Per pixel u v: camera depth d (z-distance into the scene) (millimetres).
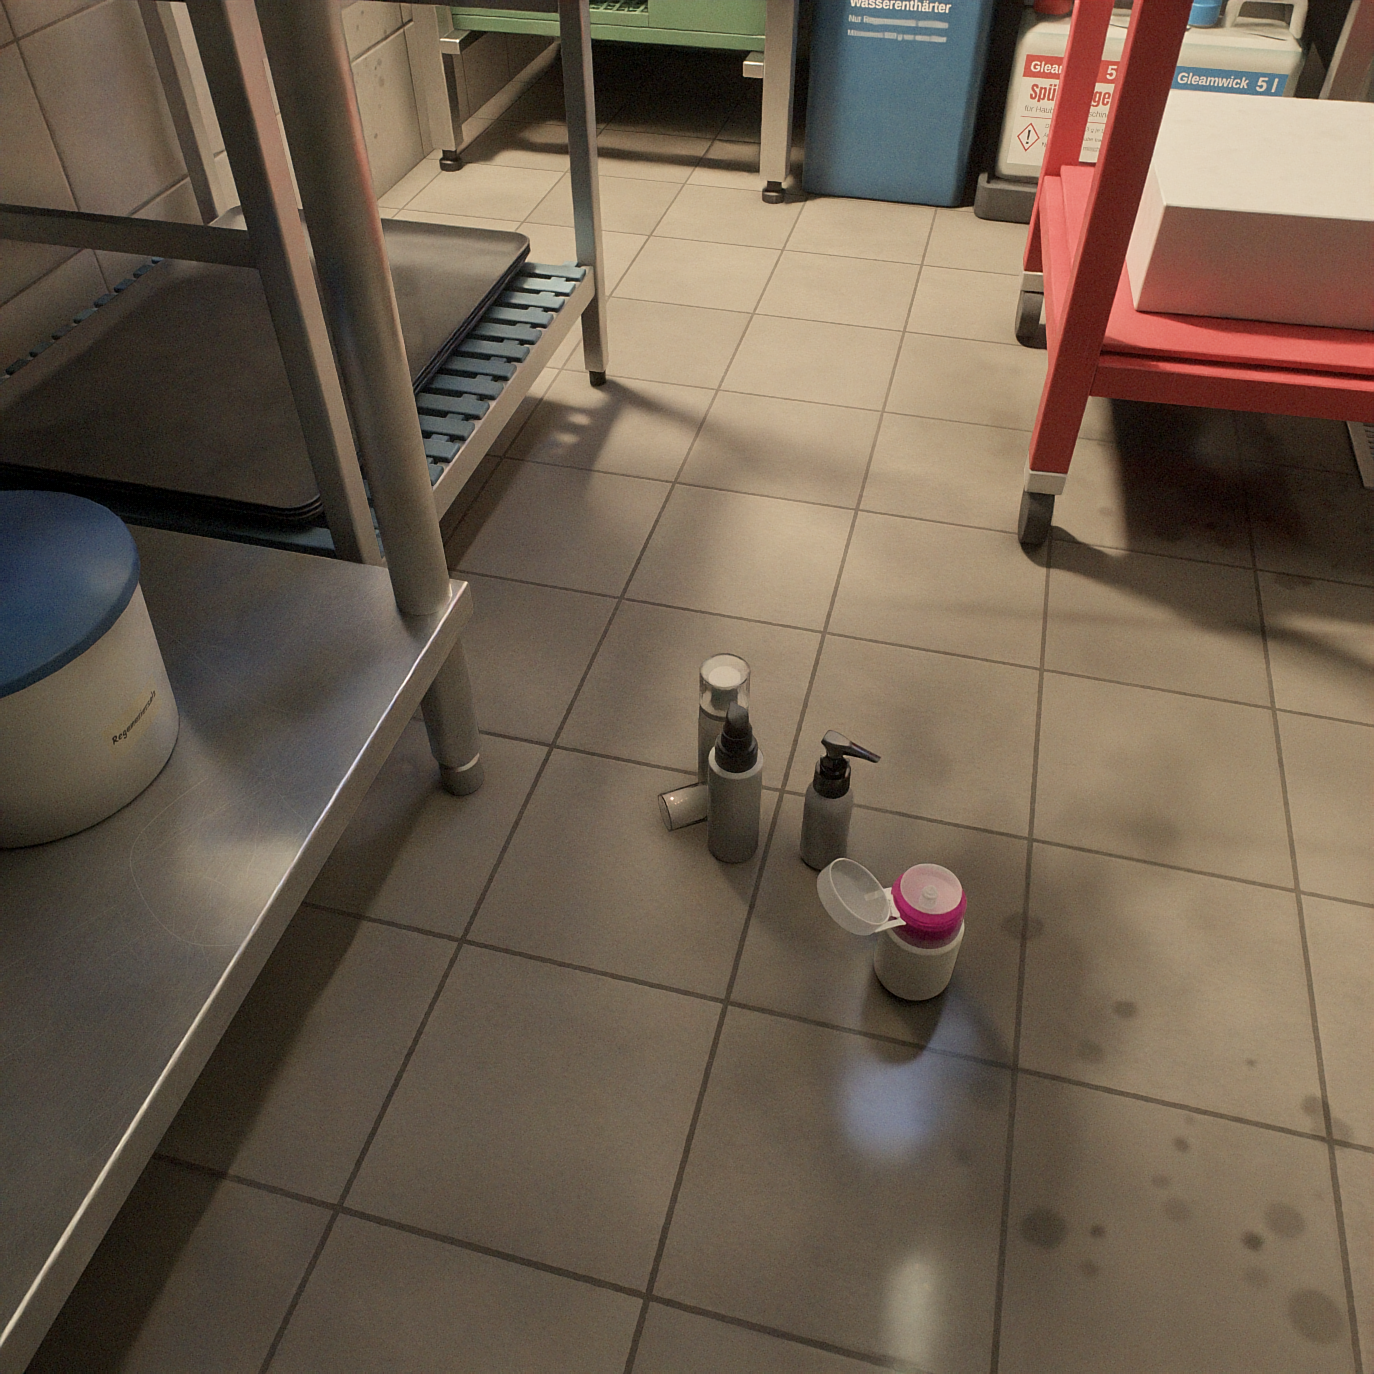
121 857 662
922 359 1452
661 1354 659
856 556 1173
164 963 613
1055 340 1052
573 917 868
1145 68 862
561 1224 710
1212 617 1104
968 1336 664
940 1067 781
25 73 1122
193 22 630
